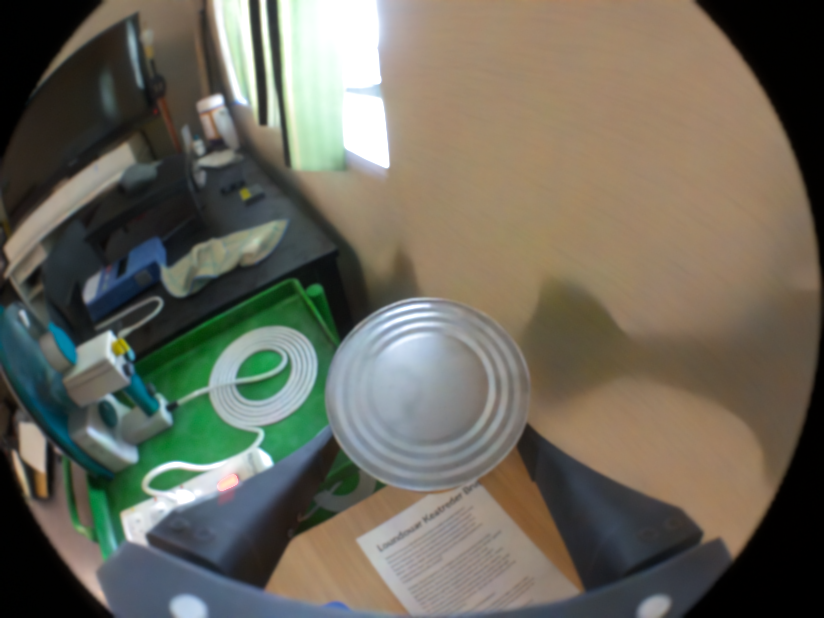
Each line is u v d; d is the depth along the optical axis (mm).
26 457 685
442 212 267
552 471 81
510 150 172
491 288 258
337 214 517
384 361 122
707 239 93
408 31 179
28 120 460
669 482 151
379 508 262
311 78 298
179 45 1101
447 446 102
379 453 102
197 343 398
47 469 793
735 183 70
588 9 82
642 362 152
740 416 93
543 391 255
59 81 531
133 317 424
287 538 69
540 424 280
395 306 136
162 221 657
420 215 300
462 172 220
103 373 225
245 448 302
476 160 202
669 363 135
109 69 767
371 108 509
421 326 129
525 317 236
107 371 227
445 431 104
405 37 185
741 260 80
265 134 741
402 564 223
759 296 75
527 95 140
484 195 213
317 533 245
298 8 233
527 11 106
